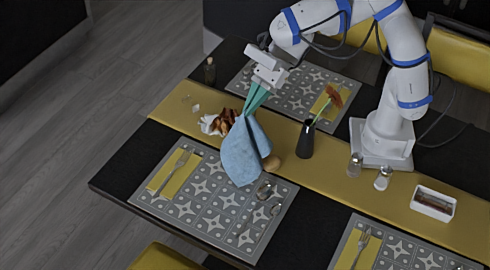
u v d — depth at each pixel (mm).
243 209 1287
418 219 1279
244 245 1214
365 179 1369
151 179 1344
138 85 2724
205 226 1248
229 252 1200
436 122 1396
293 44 1099
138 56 2898
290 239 1235
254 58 1104
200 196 1311
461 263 1183
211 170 1372
